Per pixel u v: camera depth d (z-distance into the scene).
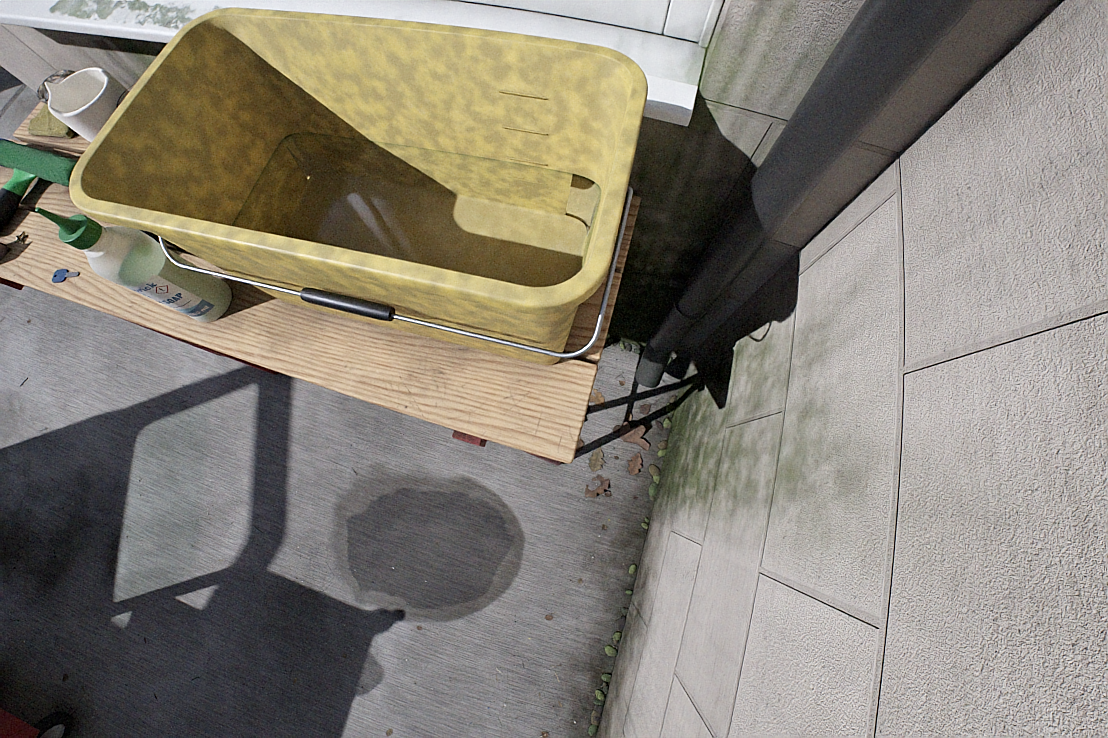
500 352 0.516
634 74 0.328
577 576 1.115
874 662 0.296
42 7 0.526
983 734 0.207
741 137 0.492
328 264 0.279
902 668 0.271
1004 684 0.205
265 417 1.248
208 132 0.407
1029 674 0.195
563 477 1.197
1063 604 0.191
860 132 0.361
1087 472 0.197
